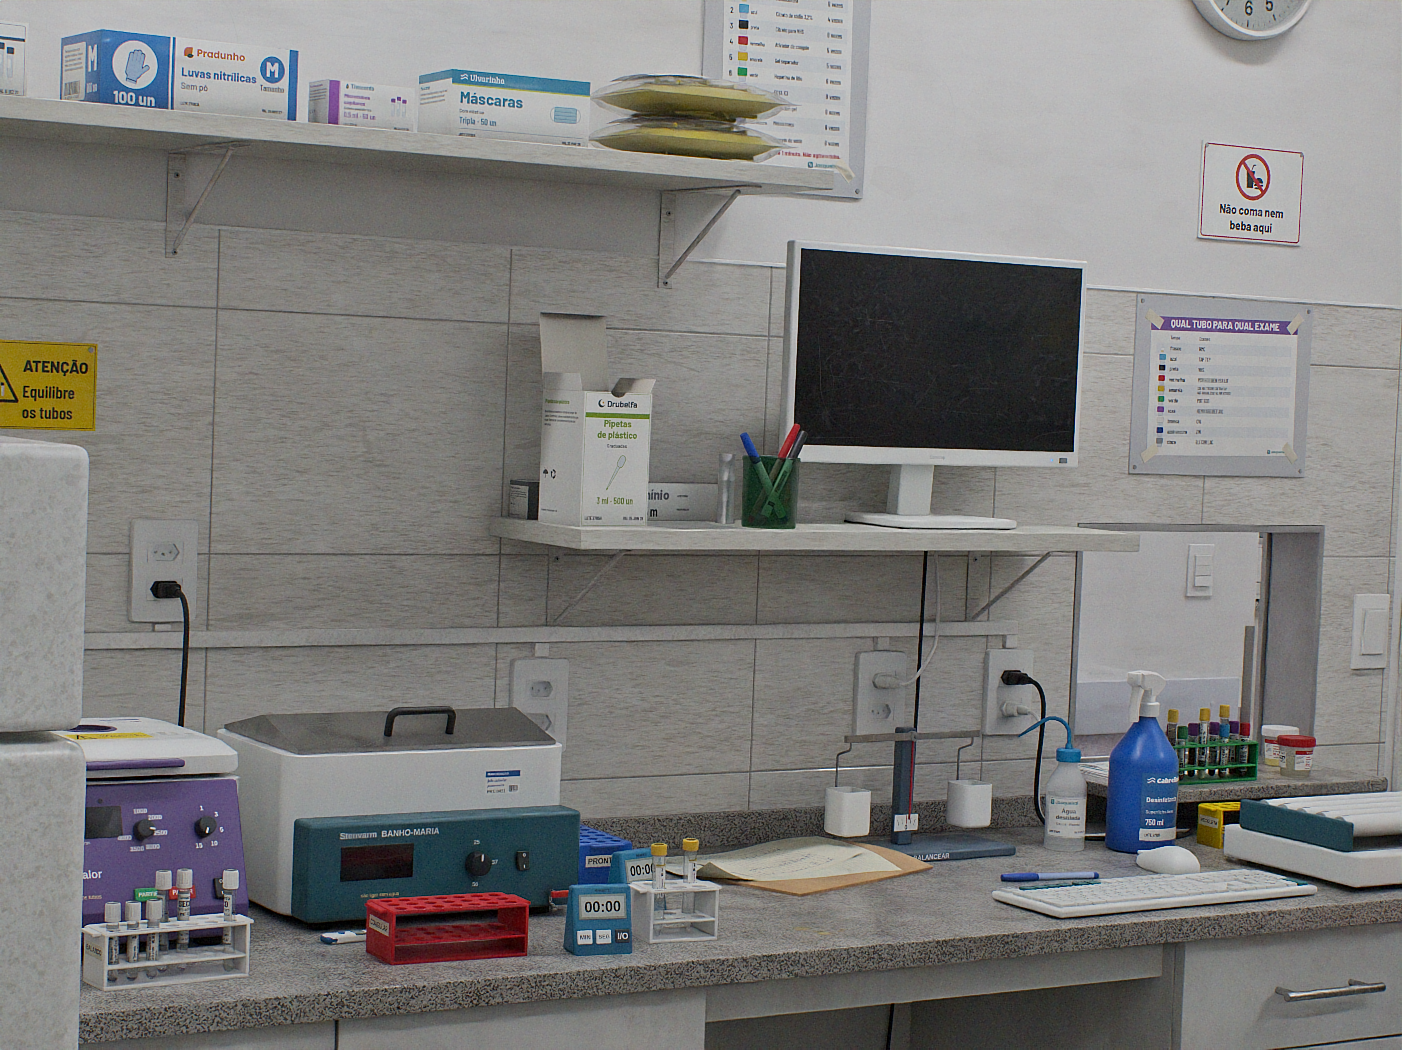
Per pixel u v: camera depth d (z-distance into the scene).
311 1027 2.843
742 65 3.752
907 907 3.408
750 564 3.818
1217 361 4.231
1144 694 3.897
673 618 3.760
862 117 3.861
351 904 3.120
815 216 3.837
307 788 3.134
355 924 3.165
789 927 3.252
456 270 3.554
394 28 3.488
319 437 3.471
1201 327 4.210
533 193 3.606
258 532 3.437
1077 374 3.928
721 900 3.404
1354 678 4.432
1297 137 4.292
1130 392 4.151
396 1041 2.895
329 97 3.211
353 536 3.504
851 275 3.714
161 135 3.132
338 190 3.463
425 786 3.210
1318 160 4.318
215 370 3.394
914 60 3.906
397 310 3.515
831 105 3.832
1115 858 3.835
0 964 1.147
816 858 3.657
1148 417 4.167
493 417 3.596
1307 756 4.221
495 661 3.623
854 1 3.840
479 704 3.614
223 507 3.410
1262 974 3.531
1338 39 4.323
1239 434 4.264
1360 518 4.415
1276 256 4.286
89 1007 2.709
